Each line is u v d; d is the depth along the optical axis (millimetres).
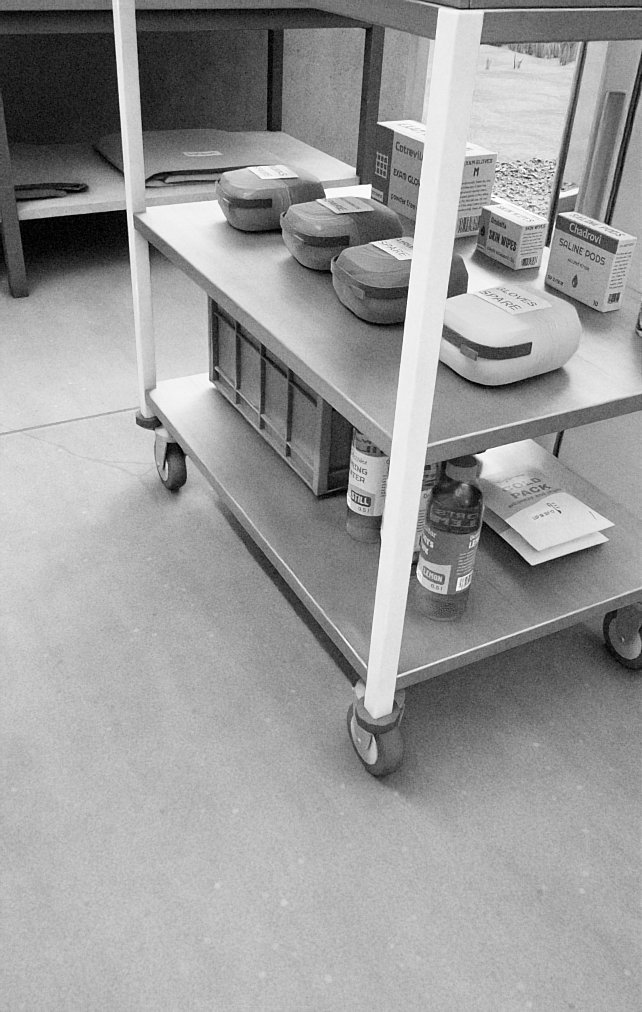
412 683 1055
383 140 1456
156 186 2523
